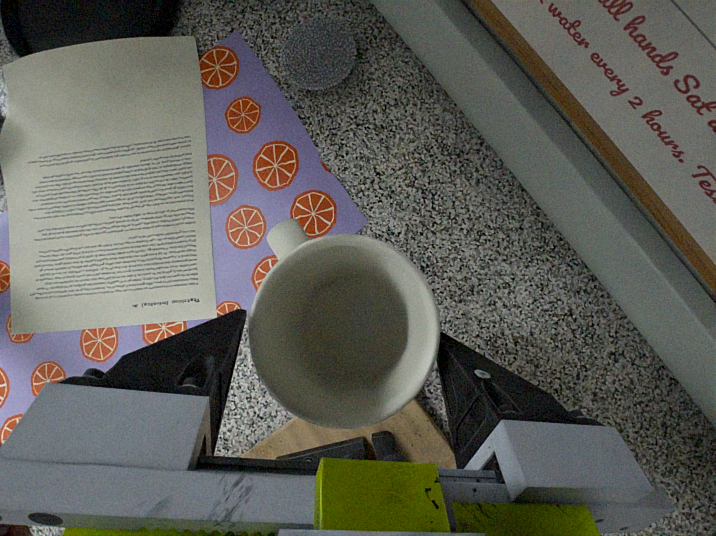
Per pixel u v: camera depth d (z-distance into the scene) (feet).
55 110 1.242
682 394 1.038
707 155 0.551
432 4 0.904
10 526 4.228
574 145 0.849
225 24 1.221
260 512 0.272
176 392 0.346
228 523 0.266
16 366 1.201
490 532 0.321
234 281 1.160
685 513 1.016
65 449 0.281
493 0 0.729
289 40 1.104
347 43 1.091
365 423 0.503
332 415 0.515
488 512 0.334
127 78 1.191
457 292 1.106
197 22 1.230
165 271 1.178
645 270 0.851
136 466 0.282
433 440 1.038
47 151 1.240
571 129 0.854
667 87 0.538
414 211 1.132
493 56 0.878
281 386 0.527
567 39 0.638
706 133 0.531
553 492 0.343
